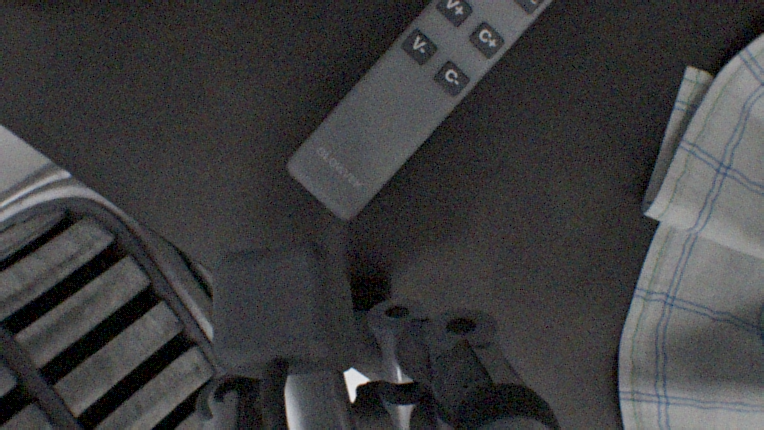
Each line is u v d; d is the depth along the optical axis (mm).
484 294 279
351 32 260
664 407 273
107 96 256
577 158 274
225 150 262
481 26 247
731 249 284
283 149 264
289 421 90
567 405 289
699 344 279
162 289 587
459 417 145
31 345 424
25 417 387
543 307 282
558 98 270
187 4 254
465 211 273
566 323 283
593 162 275
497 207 274
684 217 262
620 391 281
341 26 259
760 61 267
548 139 272
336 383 89
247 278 78
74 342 472
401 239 273
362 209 270
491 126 269
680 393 267
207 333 604
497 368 153
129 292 548
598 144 274
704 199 261
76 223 550
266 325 75
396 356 180
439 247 274
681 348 279
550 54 267
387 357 181
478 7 248
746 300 286
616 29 268
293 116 263
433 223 273
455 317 176
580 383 288
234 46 257
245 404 168
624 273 283
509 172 273
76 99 255
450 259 275
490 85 267
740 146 266
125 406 474
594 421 291
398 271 274
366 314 189
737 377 259
